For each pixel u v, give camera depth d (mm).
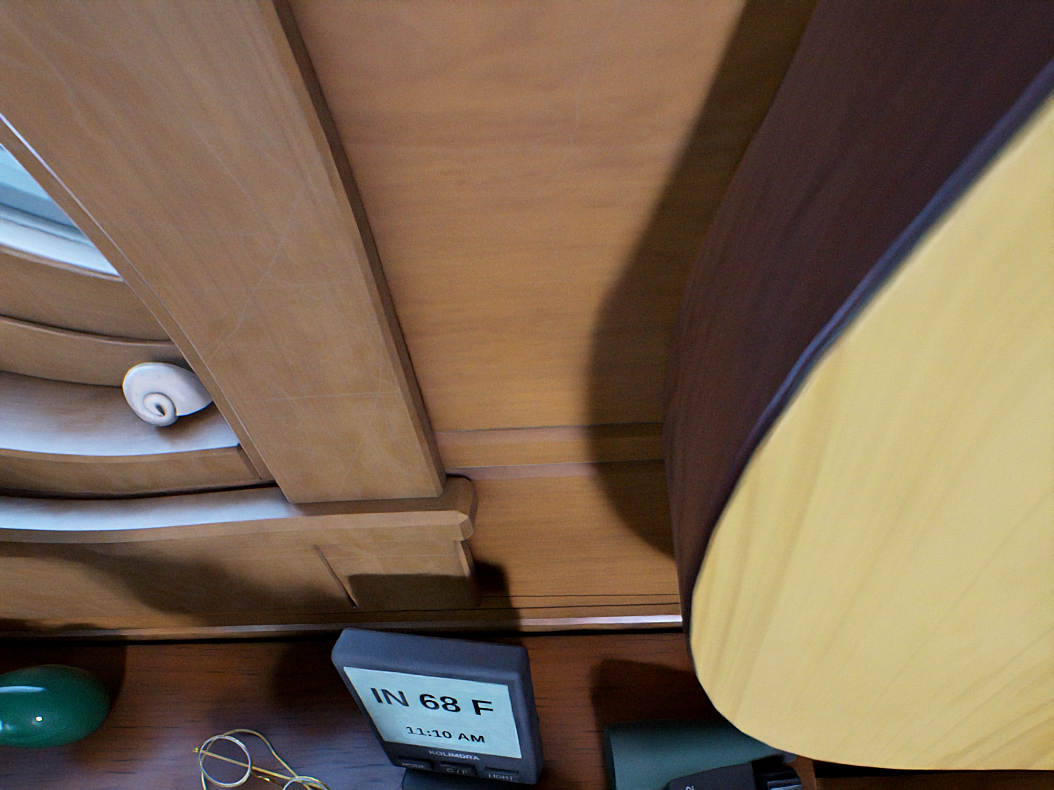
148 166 200
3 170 334
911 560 141
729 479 129
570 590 436
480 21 183
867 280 93
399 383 265
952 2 100
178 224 210
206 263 218
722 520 133
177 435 335
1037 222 85
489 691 313
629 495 351
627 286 243
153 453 329
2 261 326
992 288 89
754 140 147
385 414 280
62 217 332
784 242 119
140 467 334
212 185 200
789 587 151
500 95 191
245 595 417
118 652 501
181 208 206
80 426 345
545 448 321
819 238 108
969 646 172
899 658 178
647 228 222
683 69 187
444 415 303
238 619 479
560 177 207
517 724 337
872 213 96
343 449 299
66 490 353
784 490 124
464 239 226
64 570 393
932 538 134
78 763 448
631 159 202
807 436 113
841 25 125
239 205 202
